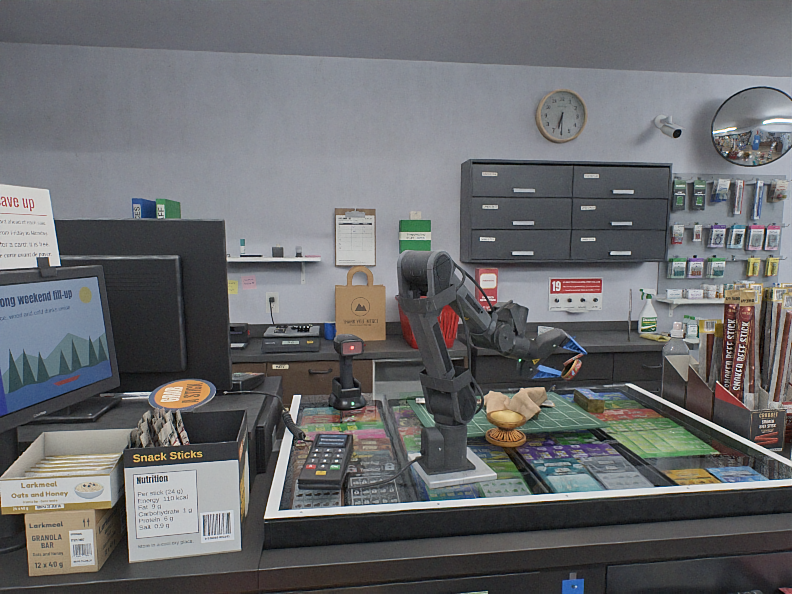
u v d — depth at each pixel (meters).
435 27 2.487
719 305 3.340
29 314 0.865
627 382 2.856
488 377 2.753
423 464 1.038
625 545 0.892
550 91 3.064
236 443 0.844
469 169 2.852
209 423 0.992
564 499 0.932
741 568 0.938
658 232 3.028
